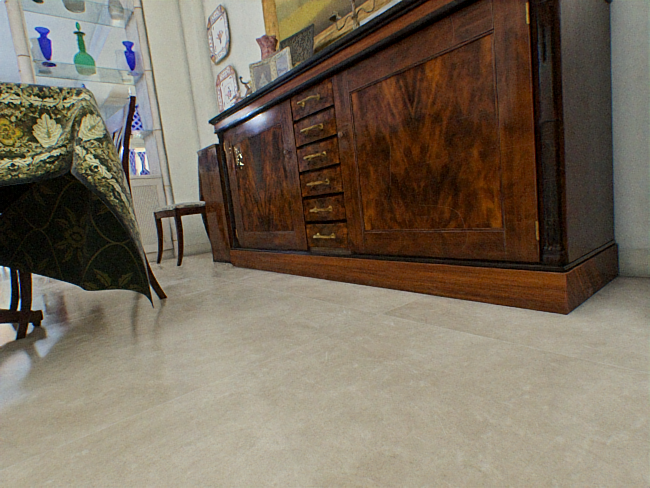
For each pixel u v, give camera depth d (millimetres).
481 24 1031
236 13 2849
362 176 1483
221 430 625
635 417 539
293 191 1857
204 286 1896
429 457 506
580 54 999
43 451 624
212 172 2596
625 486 425
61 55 5615
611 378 645
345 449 542
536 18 921
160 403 741
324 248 1775
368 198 1478
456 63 1110
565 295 949
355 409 641
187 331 1185
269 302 1428
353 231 1568
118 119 1771
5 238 1301
